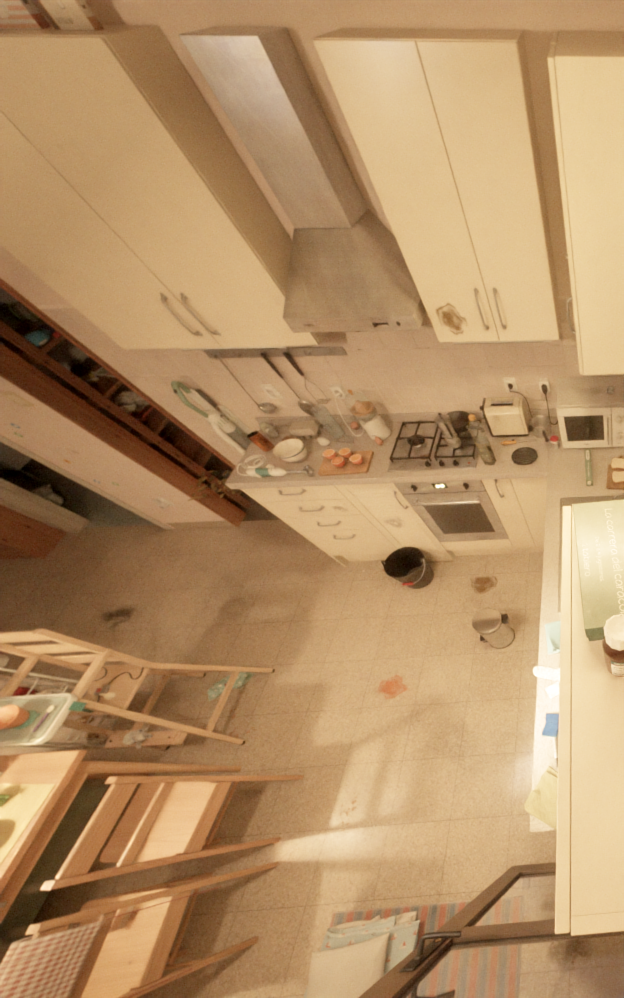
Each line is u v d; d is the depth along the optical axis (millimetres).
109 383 2275
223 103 1049
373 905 1802
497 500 2232
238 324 1489
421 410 2165
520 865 1870
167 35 1061
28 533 2717
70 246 1252
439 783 2068
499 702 2294
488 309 1499
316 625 2539
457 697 2306
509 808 2012
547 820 1196
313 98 1147
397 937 1657
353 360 1888
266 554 2830
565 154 957
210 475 2776
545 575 1675
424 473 1991
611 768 423
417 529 2442
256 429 2205
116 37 947
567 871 377
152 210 1189
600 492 1935
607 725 446
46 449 2233
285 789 2045
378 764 2113
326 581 2716
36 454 2257
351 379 1975
